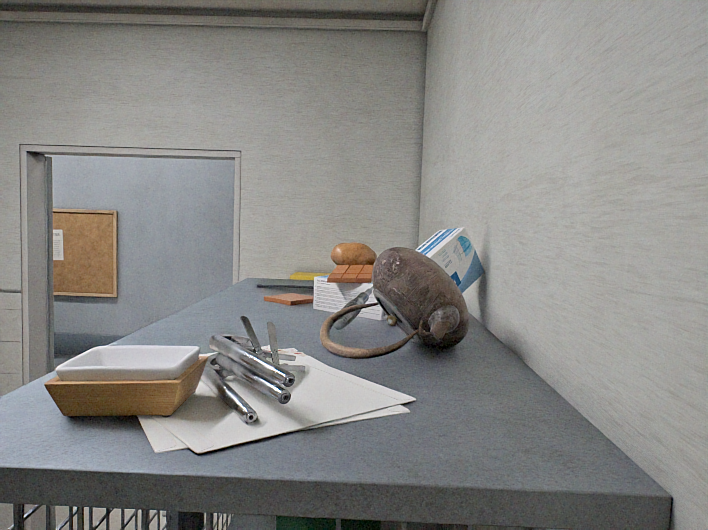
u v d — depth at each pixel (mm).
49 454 448
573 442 510
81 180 3912
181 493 424
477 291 1163
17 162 2557
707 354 380
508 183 937
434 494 419
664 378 433
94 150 2546
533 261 781
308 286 1518
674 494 413
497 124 1033
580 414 586
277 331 960
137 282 3958
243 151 2526
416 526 1524
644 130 478
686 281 408
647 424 456
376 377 699
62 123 2538
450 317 777
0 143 2552
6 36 2514
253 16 2478
